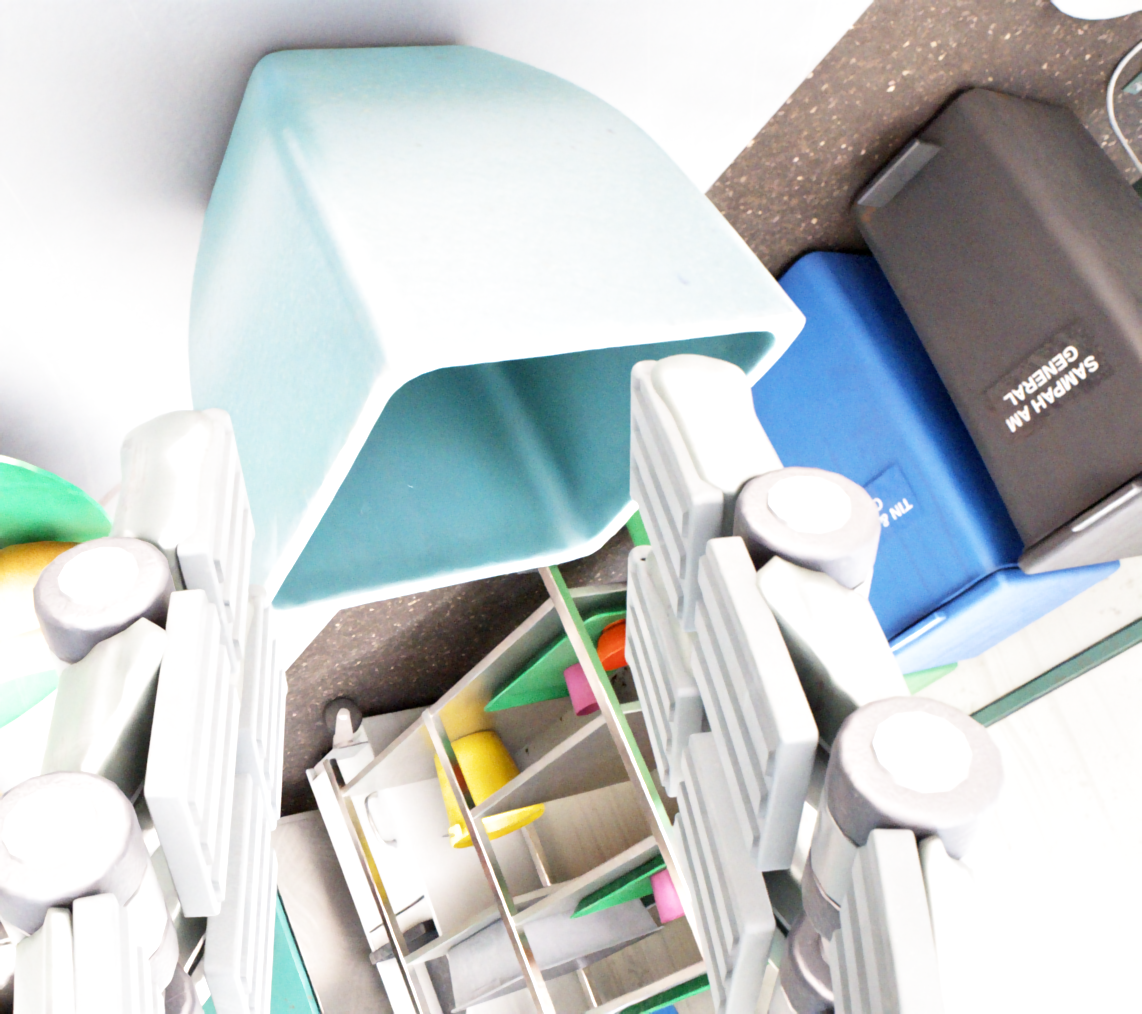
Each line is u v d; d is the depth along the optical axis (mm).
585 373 264
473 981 2760
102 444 351
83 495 330
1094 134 1626
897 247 1583
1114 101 1555
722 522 132
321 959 3384
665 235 209
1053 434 1440
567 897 2370
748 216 1628
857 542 119
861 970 101
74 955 110
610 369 257
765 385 1849
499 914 2596
